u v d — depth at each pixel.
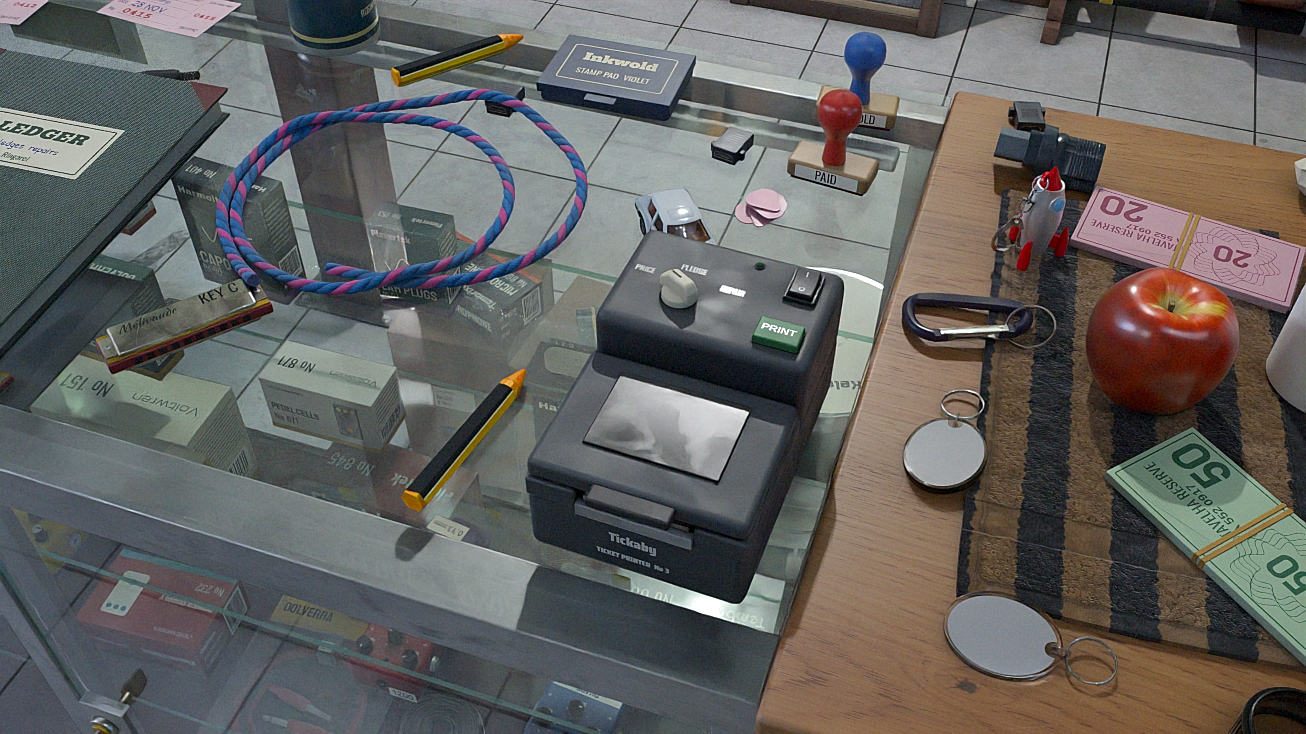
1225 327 0.669
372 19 0.996
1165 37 2.741
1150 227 0.826
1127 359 0.678
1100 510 0.667
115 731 0.953
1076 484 0.680
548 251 0.818
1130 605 0.625
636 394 0.635
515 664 0.668
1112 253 0.810
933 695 0.594
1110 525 0.660
